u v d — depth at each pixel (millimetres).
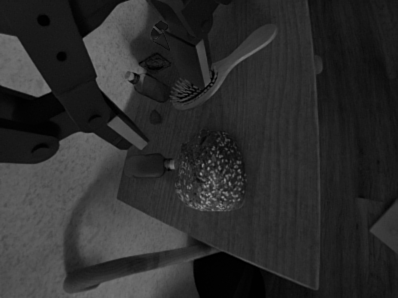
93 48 343
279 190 219
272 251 199
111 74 373
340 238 656
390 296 523
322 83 893
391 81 738
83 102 60
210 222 248
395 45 769
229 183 225
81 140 315
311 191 201
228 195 223
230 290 534
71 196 294
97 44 350
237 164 238
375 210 630
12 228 227
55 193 275
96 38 349
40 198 258
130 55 415
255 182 237
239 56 307
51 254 261
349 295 579
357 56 844
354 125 763
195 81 113
